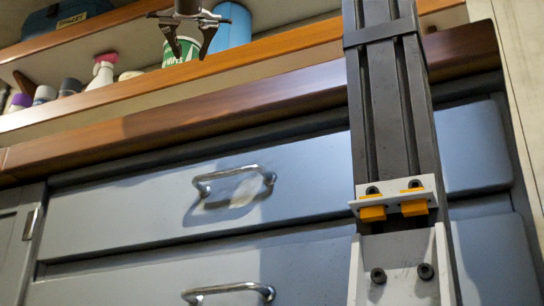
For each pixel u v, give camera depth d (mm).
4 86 2180
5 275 898
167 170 858
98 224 865
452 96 722
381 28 486
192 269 754
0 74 1955
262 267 712
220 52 1466
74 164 936
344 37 496
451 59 688
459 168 664
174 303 741
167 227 806
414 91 446
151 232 814
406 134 440
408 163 427
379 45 480
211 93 832
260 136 813
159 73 1528
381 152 431
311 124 784
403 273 375
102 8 1921
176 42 1225
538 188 1181
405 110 451
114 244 833
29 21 1995
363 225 408
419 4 1265
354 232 701
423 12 1250
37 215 930
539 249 603
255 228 754
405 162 419
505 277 587
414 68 456
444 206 418
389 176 419
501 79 693
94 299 800
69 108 1623
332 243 687
